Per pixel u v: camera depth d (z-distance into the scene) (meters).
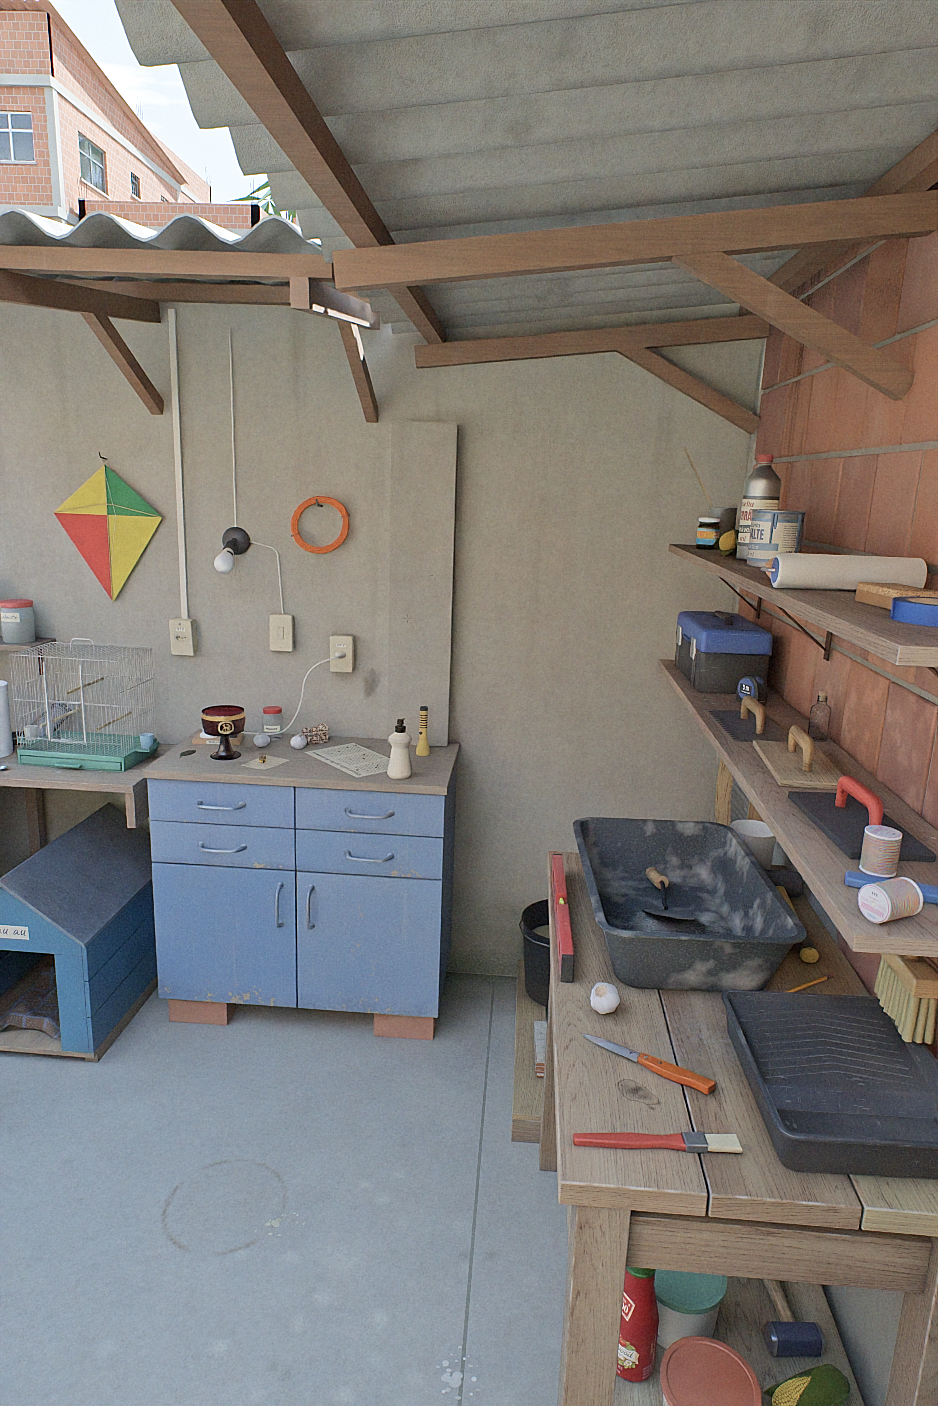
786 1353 1.556
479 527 2.810
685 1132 1.207
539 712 2.936
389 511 2.817
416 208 1.595
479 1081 2.606
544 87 1.101
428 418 2.742
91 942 2.543
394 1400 1.703
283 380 2.743
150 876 2.896
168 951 2.735
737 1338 1.592
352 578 2.874
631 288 2.412
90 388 2.788
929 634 1.029
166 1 0.910
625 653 2.872
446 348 2.612
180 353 2.745
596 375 2.678
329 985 2.726
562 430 2.723
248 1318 1.855
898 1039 1.381
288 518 2.842
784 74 1.191
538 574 2.831
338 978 2.718
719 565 1.878
